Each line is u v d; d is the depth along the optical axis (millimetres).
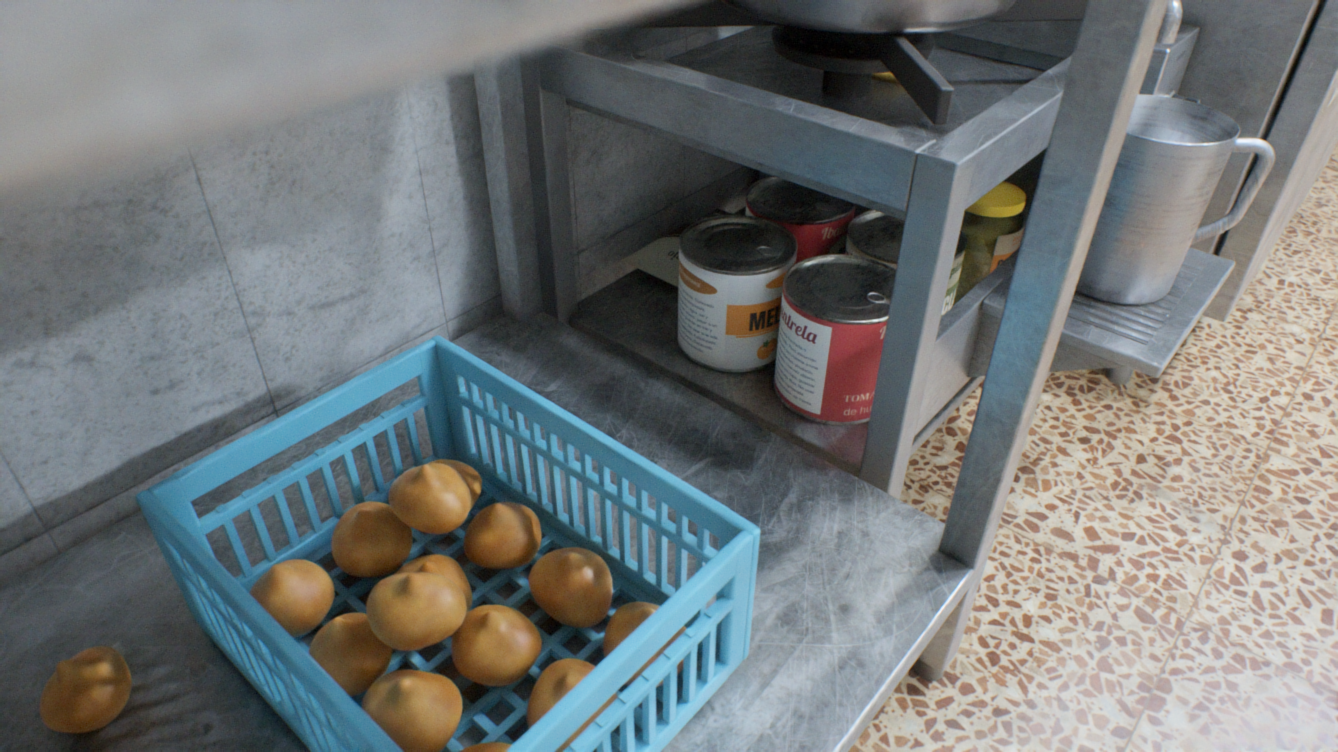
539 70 1067
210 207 895
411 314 1151
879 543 895
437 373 899
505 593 843
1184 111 953
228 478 759
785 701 753
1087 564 1132
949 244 829
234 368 986
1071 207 644
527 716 690
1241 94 1113
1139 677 1001
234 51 85
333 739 647
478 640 724
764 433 1029
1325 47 1061
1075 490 1239
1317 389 1425
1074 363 964
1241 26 1081
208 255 913
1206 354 1501
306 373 1062
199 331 938
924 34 1088
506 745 664
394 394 1084
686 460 992
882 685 765
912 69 870
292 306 1012
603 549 848
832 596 842
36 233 785
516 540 822
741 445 1012
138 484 953
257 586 772
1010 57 1278
